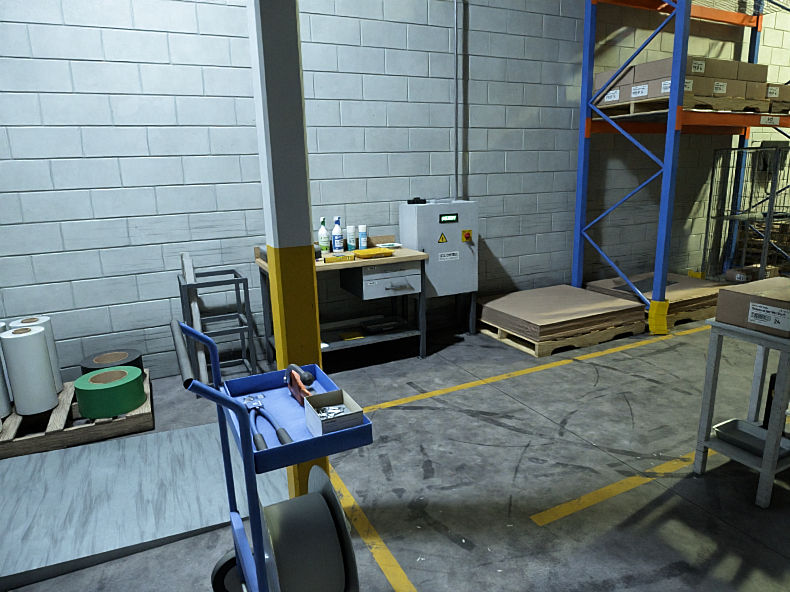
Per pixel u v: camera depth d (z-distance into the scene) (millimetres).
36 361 3021
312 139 4049
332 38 3957
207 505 2343
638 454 2697
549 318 4223
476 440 2892
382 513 2297
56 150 3334
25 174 3287
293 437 1364
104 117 3414
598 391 3466
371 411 3280
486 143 4750
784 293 2167
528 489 2436
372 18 4061
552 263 5398
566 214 5346
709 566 1926
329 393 1425
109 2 3296
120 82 3413
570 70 5000
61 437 2896
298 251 1900
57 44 3221
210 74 3641
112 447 2829
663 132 5539
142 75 3460
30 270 3405
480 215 4883
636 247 5909
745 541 2046
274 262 1892
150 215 3661
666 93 4324
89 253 3537
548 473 2558
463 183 4729
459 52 4446
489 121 4717
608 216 5617
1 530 2135
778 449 2179
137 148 3536
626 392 3436
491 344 4454
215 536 2177
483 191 4842
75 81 3303
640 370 3794
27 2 3113
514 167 4941
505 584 1881
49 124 3289
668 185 4314
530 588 1858
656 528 2142
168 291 3811
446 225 4311
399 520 2248
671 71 4257
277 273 1893
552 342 4137
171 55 3511
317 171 4119
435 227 4268
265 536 1417
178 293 3845
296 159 1830
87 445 2843
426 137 4475
